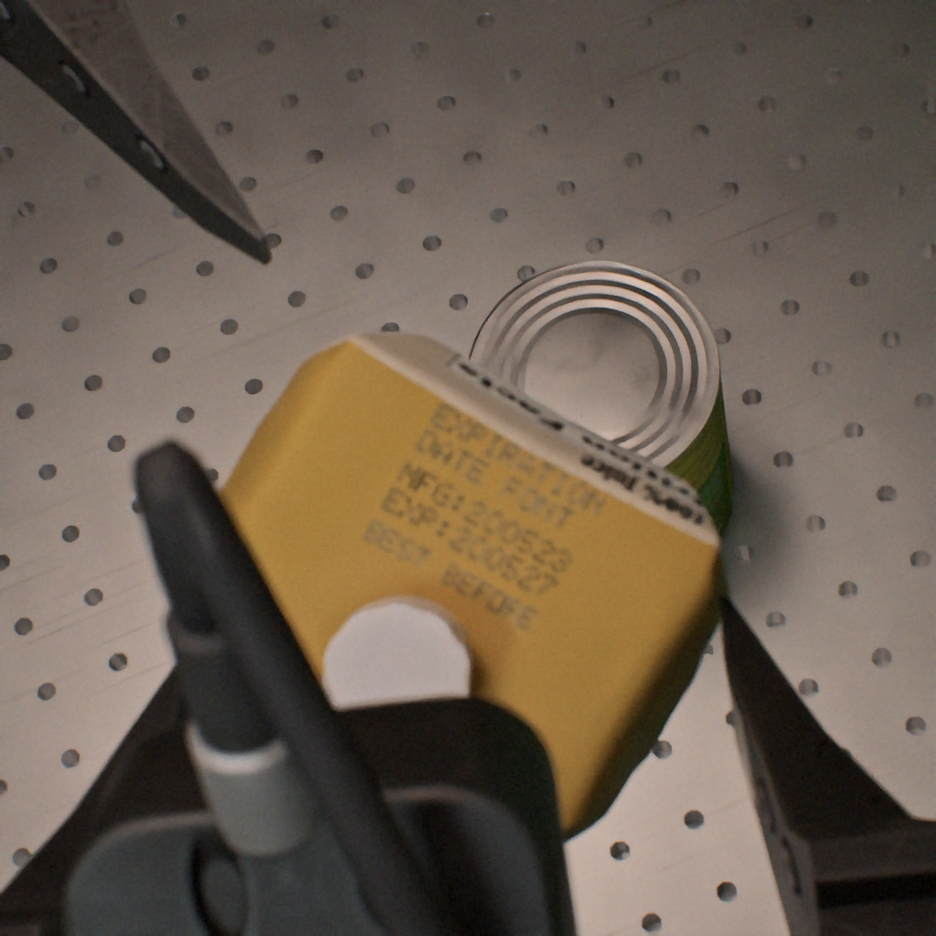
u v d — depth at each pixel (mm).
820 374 943
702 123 974
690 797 880
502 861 264
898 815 365
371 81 998
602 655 403
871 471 915
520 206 970
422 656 394
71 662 925
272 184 986
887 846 343
